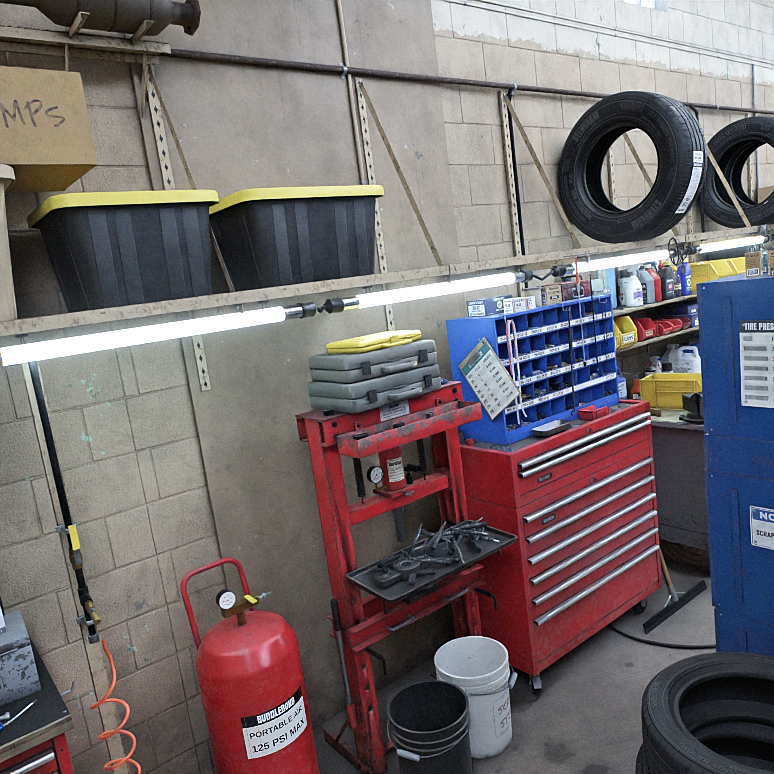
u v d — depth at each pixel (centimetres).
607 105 346.1
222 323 212.7
